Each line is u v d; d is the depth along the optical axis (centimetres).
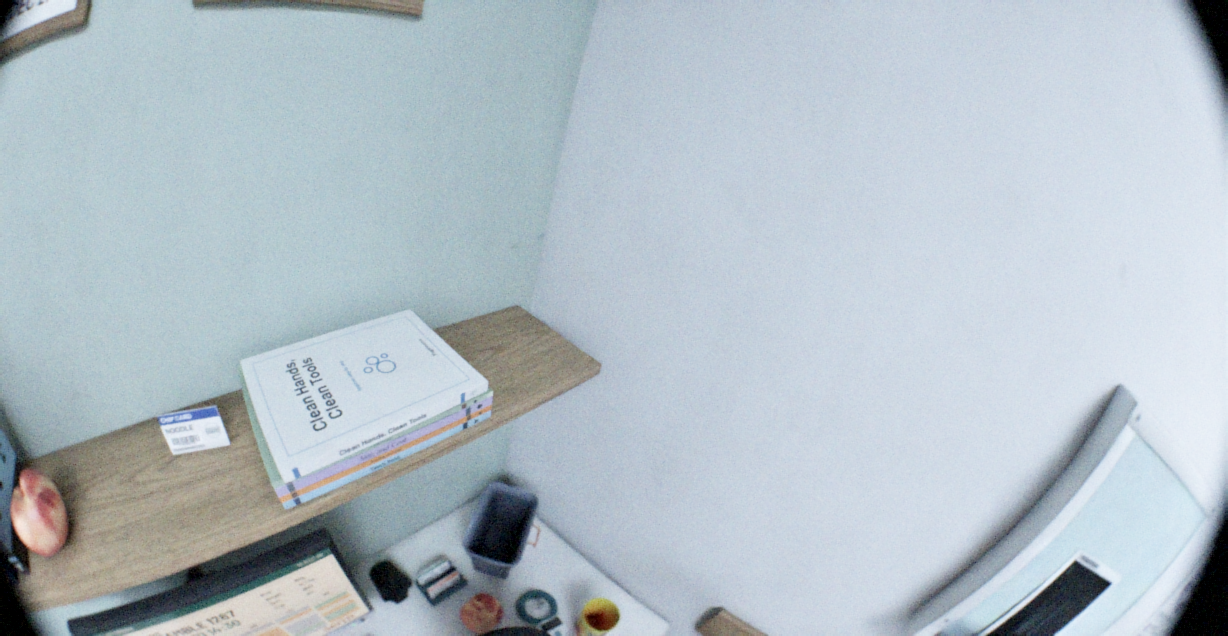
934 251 35.7
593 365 64.9
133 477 19.3
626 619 74.8
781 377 51.3
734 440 57.8
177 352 29.0
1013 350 30.4
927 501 39.2
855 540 46.8
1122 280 18.2
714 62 47.1
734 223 51.2
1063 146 21.6
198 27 18.2
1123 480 14.2
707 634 67.5
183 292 28.2
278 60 27.3
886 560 43.5
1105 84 14.2
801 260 46.6
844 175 40.8
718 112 48.7
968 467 35.1
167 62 17.2
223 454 29.2
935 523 38.3
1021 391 29.8
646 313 63.3
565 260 71.7
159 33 14.8
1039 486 27.3
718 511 62.2
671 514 69.1
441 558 77.9
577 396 77.6
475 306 68.2
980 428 33.9
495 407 50.9
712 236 53.6
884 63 33.9
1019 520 29.1
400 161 45.4
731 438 58.0
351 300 48.3
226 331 34.4
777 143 45.0
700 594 68.9
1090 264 21.7
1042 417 27.7
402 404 38.8
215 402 34.0
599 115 60.5
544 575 81.6
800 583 53.8
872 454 44.2
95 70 10.0
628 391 69.1
